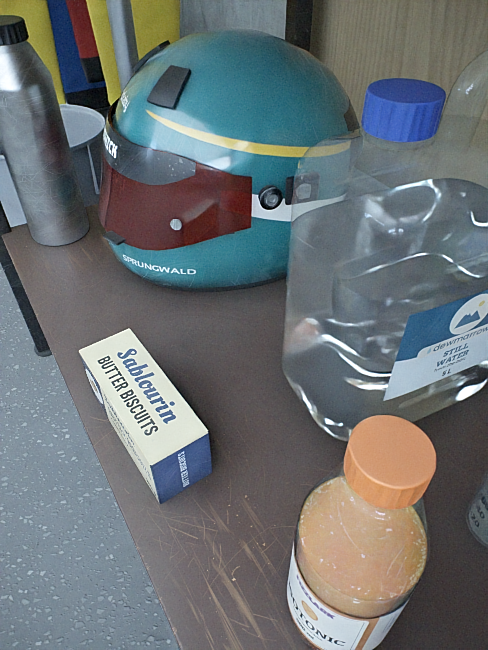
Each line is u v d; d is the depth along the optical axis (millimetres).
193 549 366
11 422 740
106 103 1371
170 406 388
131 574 580
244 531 375
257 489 401
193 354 512
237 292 586
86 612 551
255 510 388
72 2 1047
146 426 375
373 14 660
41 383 795
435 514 385
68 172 612
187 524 380
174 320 550
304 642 322
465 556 361
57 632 537
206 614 334
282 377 488
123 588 569
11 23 500
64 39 1232
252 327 541
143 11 951
